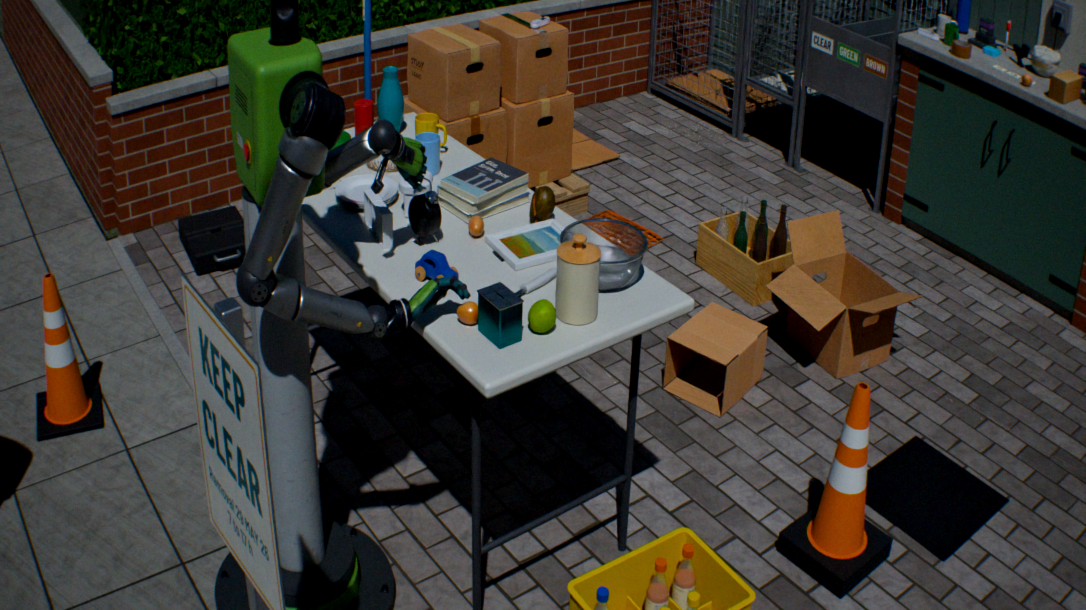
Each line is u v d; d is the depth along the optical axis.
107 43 4.660
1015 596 3.057
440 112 4.673
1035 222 4.577
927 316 4.506
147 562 3.018
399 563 3.131
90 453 3.417
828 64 5.423
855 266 4.299
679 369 4.034
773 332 4.339
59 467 3.335
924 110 4.991
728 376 3.784
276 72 2.285
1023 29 4.989
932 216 5.078
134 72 4.712
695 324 3.969
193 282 4.438
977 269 4.909
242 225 4.706
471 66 4.688
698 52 6.210
